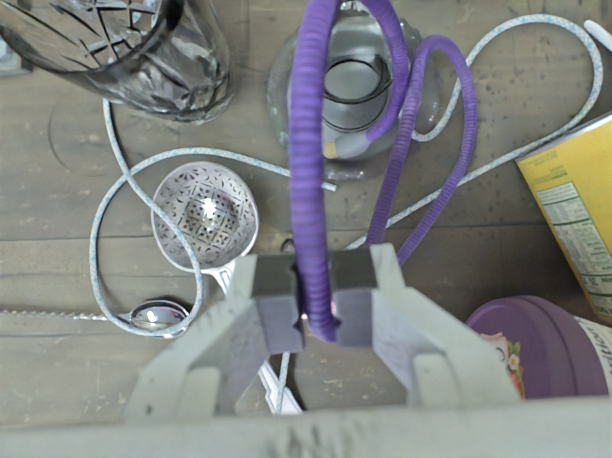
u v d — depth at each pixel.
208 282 0.278
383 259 0.086
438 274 0.260
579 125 0.248
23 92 0.290
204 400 0.061
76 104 0.286
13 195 0.293
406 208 0.261
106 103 0.278
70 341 0.291
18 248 0.294
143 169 0.281
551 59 0.249
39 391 0.295
